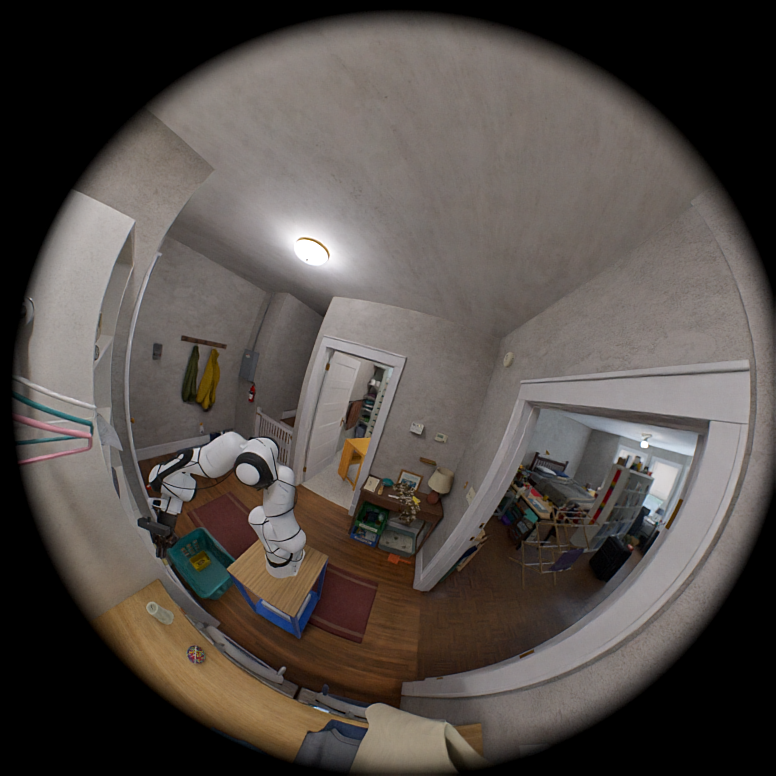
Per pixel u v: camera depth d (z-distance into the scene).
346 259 1.001
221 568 0.462
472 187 0.304
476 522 0.892
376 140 0.177
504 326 1.255
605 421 2.220
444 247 0.685
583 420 3.273
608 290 0.297
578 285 0.466
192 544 0.408
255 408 2.013
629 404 0.220
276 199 0.411
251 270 1.245
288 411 2.806
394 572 1.131
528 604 0.653
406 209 0.496
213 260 0.926
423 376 1.656
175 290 0.679
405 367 1.679
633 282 0.174
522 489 2.292
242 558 0.356
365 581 0.955
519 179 0.199
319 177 0.327
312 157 0.221
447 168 0.256
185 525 0.521
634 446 2.000
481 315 1.254
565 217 0.232
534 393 0.764
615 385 0.281
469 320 1.431
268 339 1.940
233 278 1.326
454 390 1.616
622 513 1.037
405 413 1.689
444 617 0.669
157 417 0.794
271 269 1.233
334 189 0.402
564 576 0.864
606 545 0.799
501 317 1.145
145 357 0.569
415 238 0.678
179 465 0.214
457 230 0.543
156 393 0.766
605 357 0.341
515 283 0.724
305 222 0.620
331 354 2.066
